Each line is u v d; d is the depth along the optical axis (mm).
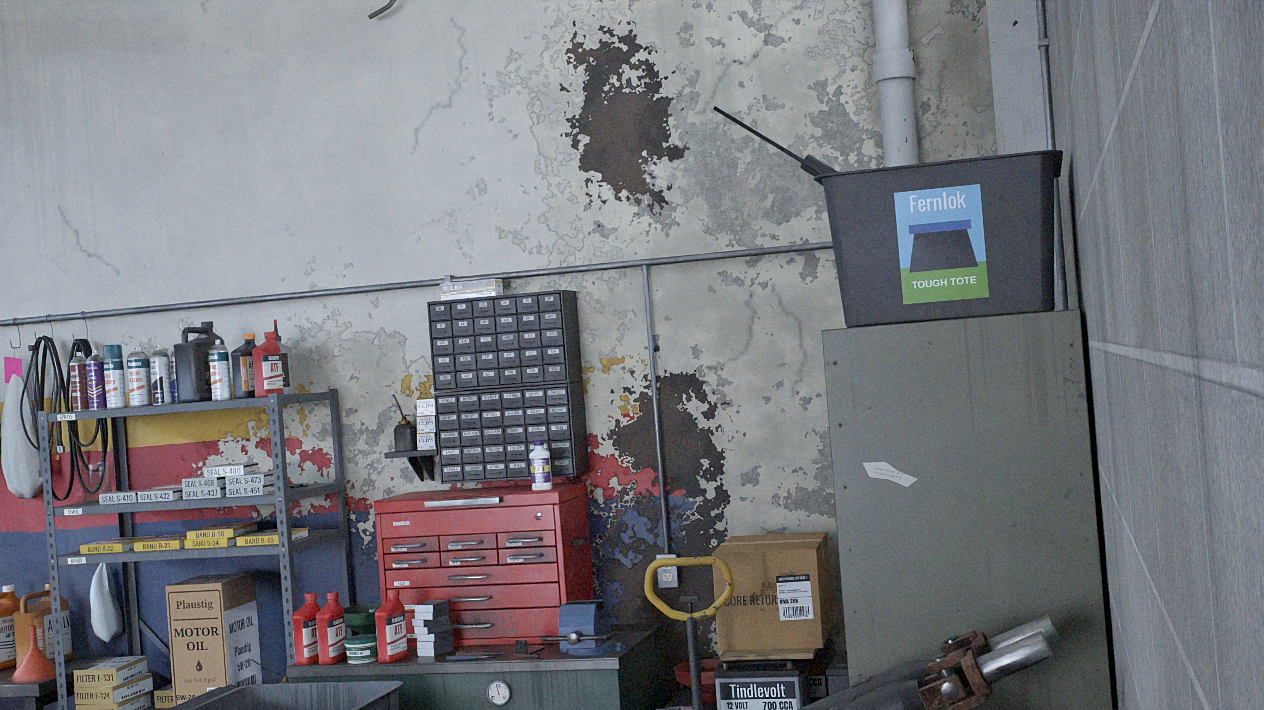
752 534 5211
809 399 5156
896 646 2681
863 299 2770
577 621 4706
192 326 5745
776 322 5182
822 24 5131
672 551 5283
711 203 5234
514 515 5063
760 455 5201
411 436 5413
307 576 5636
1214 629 823
